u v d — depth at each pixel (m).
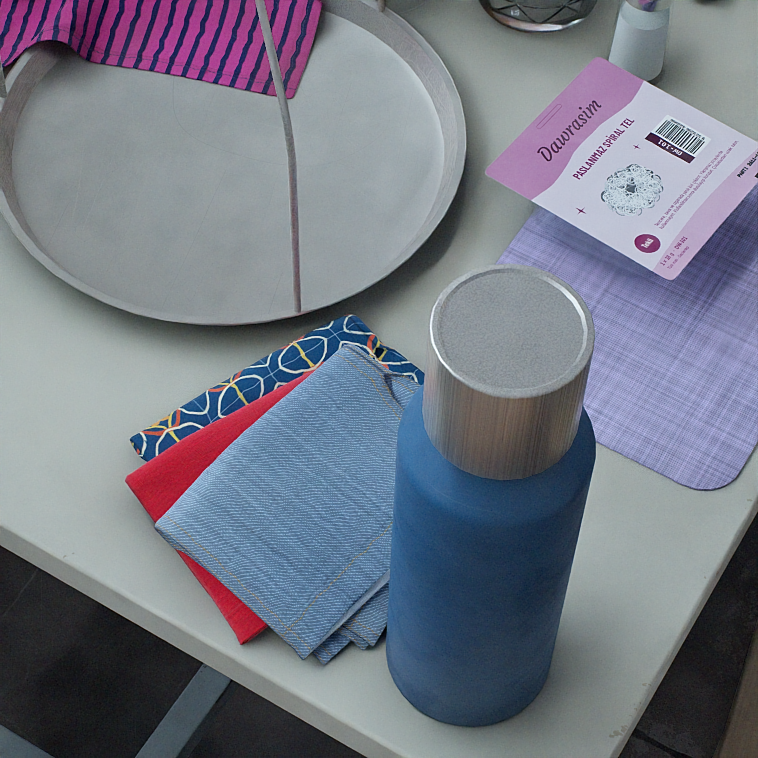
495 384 0.748
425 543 0.845
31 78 1.229
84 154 1.202
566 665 1.007
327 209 1.180
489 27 1.279
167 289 1.142
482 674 0.929
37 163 1.197
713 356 1.123
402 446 0.827
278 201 1.183
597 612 1.025
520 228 1.179
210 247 1.161
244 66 1.248
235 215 1.176
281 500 1.020
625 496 1.068
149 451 1.065
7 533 1.054
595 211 1.132
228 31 1.264
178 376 1.109
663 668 1.010
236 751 1.762
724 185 1.145
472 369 0.752
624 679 1.003
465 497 0.806
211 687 1.593
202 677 1.598
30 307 1.135
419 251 1.166
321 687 0.996
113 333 1.126
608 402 1.103
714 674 1.818
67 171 1.194
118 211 1.176
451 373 0.750
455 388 0.754
